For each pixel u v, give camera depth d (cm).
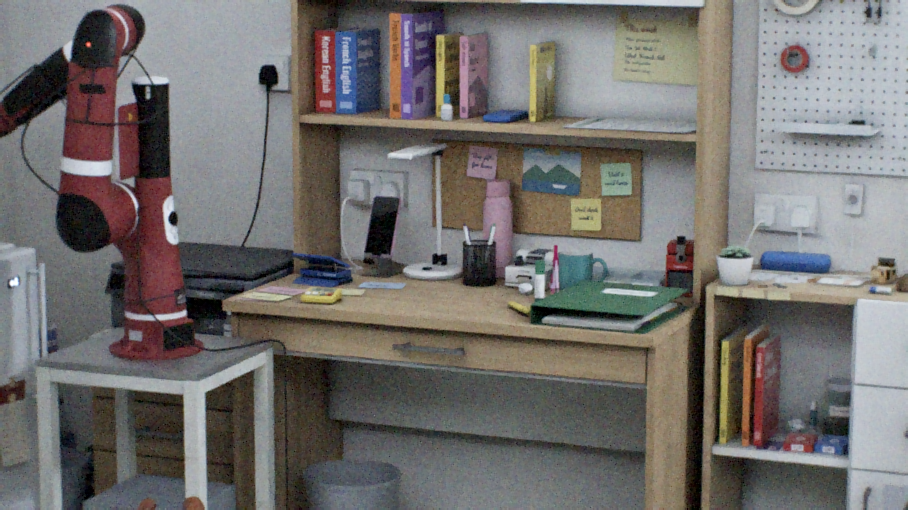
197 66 546.4
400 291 495.3
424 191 527.9
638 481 518.9
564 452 525.1
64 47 460.0
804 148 487.6
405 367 526.9
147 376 453.5
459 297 488.3
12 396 492.1
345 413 535.4
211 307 518.1
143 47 551.5
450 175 522.5
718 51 479.9
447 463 537.8
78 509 523.8
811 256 485.5
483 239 512.7
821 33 481.8
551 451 526.4
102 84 441.2
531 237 519.1
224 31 541.8
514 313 470.3
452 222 524.3
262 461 484.9
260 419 483.3
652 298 465.4
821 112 484.7
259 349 476.4
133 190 464.2
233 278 506.9
